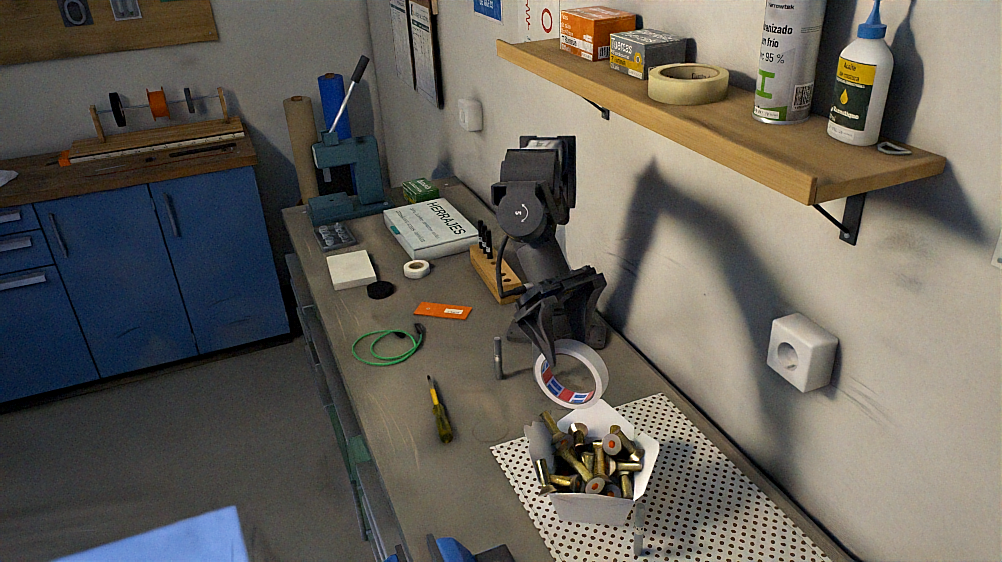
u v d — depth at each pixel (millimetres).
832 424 999
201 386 2930
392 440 1248
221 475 2479
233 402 2828
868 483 961
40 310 2653
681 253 1253
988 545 810
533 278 945
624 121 1329
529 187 887
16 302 2609
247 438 2639
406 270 1744
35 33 2650
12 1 2584
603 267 1544
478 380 1384
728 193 1096
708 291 1203
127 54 2805
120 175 2554
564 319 1448
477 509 1103
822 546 1012
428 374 1409
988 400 769
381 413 1313
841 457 997
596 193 1497
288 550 2185
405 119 2874
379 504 1260
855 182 714
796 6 805
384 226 2022
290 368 3008
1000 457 771
